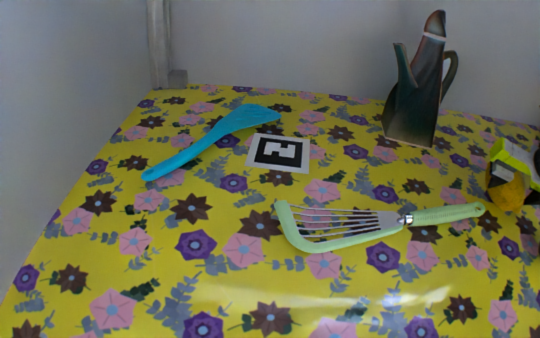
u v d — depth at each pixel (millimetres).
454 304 275
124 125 571
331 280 318
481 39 603
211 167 479
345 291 305
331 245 355
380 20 623
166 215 389
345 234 376
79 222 360
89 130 456
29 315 233
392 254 347
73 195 401
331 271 329
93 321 250
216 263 333
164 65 683
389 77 693
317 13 631
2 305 230
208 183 447
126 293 286
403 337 251
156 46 667
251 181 456
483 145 578
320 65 696
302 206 417
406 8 598
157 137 541
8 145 270
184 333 257
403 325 263
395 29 629
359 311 283
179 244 352
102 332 242
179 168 472
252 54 696
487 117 708
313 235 370
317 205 420
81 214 373
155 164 477
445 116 683
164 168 444
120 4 494
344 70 697
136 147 512
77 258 313
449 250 345
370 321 272
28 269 282
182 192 428
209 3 637
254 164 490
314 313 283
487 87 668
